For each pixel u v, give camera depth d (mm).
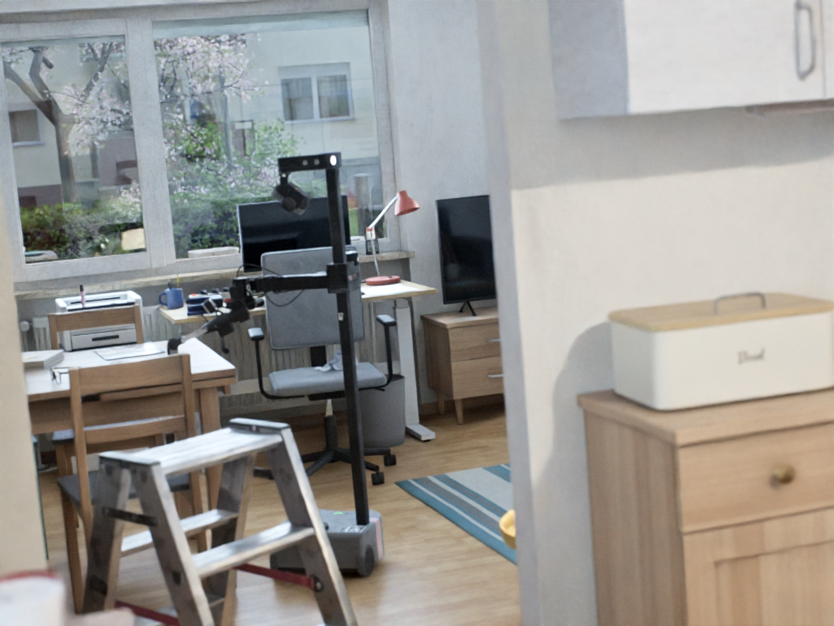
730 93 2577
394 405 6665
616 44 2541
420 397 7376
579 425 2914
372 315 7267
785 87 2610
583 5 2652
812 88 2627
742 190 2978
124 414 4588
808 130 3013
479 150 7344
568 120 2844
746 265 2998
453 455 6424
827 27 2625
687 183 2938
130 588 4850
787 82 2610
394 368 6927
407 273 7343
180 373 4243
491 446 6541
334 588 3440
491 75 2849
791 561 2621
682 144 2926
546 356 2877
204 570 3214
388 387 6632
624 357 2767
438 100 7252
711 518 2552
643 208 2913
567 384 2897
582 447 2921
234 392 6697
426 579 4692
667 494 2574
